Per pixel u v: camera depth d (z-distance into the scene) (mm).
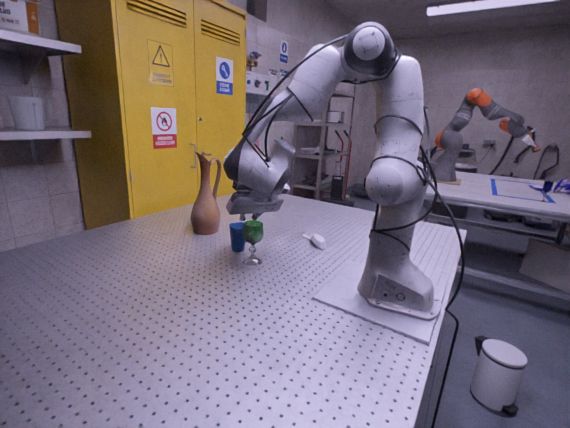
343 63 767
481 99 2717
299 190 4070
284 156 876
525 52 4386
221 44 1813
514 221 4465
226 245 1215
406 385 607
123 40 1340
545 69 4314
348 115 5027
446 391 1571
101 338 694
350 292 908
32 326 722
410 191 739
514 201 2270
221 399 559
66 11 1448
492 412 1465
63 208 1709
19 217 1548
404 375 636
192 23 1618
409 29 4628
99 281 922
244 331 737
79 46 1359
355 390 590
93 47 1397
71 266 1001
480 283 2662
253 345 693
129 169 1477
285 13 3075
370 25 678
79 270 979
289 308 834
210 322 763
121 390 568
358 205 4929
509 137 4681
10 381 577
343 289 922
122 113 1397
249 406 548
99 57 1389
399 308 825
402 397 580
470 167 4414
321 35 3770
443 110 5061
